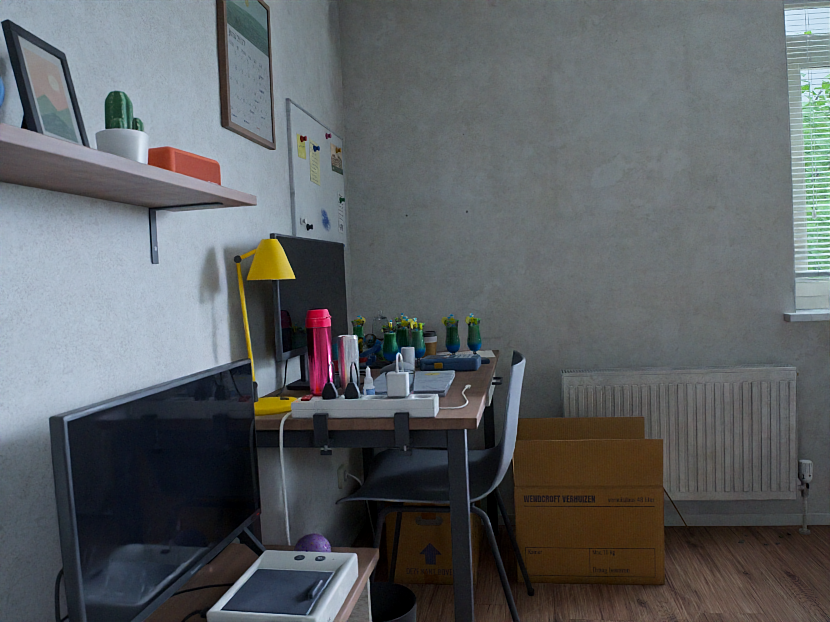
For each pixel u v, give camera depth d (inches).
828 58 94.95
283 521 70.82
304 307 67.36
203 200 45.13
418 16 99.33
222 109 59.61
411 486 69.08
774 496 89.15
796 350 92.53
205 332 55.32
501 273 99.30
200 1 56.14
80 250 39.68
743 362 93.91
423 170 100.50
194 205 46.68
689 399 90.32
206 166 46.11
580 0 95.08
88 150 29.97
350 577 43.38
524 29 96.72
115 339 42.88
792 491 88.69
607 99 95.23
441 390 60.48
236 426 47.74
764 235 92.47
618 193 95.70
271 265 56.64
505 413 61.21
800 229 97.03
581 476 79.18
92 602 30.80
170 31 51.03
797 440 88.24
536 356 99.06
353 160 102.31
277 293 60.90
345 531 94.15
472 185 99.33
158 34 49.25
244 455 48.86
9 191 34.02
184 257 52.30
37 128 30.64
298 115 79.80
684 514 96.49
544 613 73.47
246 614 37.21
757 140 91.92
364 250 102.78
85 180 34.56
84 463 30.88
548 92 96.63
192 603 42.51
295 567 43.34
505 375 100.03
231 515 46.21
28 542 34.22
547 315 98.45
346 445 54.74
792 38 96.18
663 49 93.46
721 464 90.18
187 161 43.79
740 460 89.71
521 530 80.90
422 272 101.38
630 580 78.92
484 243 99.50
